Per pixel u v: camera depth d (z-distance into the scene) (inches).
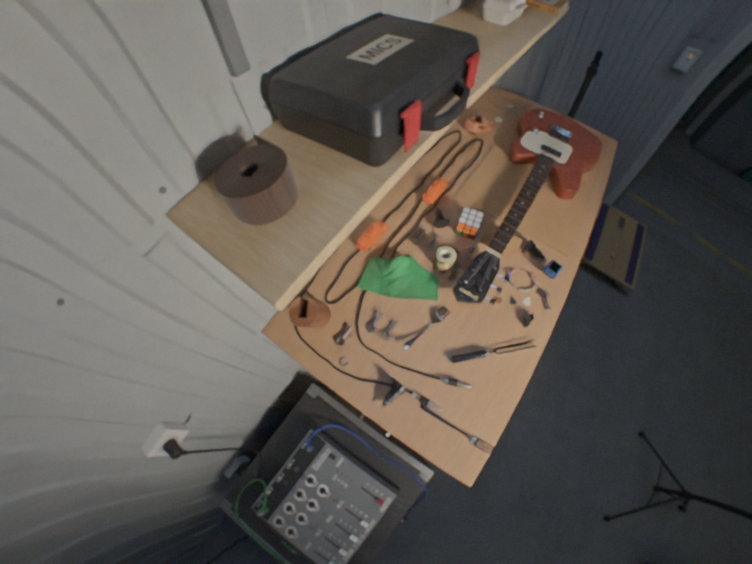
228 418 31.25
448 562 44.34
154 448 20.44
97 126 9.12
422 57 13.96
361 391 25.77
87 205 10.22
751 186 83.23
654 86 47.73
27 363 10.23
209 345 22.62
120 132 10.12
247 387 32.03
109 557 21.80
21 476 11.96
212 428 29.30
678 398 53.78
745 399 51.52
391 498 30.59
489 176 36.26
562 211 33.58
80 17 6.88
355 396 25.60
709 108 84.34
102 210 10.95
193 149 13.78
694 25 37.10
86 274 11.49
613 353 59.89
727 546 40.33
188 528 35.43
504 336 27.44
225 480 39.77
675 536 41.50
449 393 25.41
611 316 63.74
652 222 75.57
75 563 18.36
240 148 16.17
